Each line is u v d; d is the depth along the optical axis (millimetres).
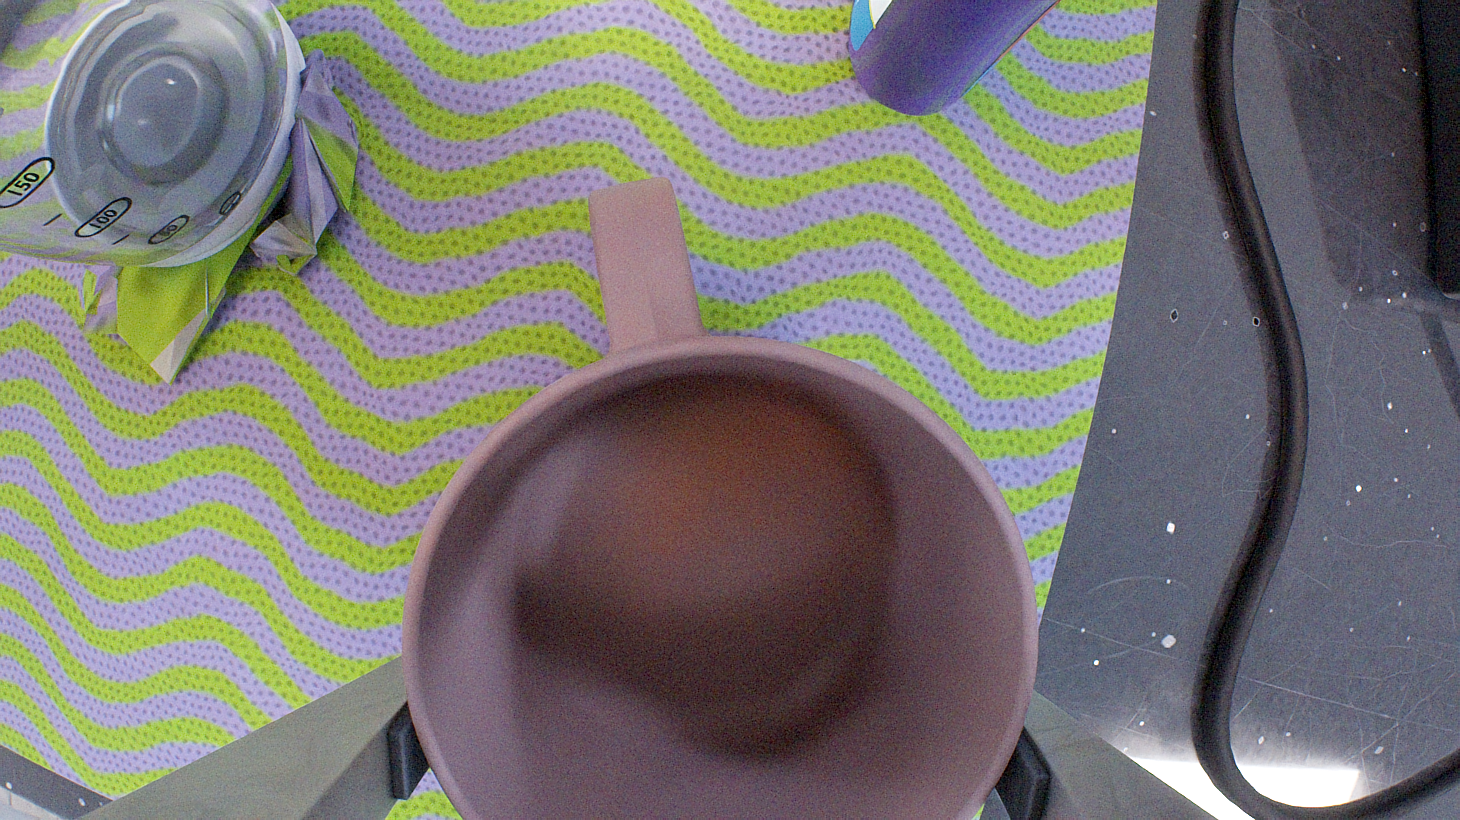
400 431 158
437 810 160
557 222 159
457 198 157
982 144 166
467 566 116
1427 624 182
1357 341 177
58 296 149
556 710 141
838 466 159
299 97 140
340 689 102
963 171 166
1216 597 175
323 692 157
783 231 163
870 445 143
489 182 157
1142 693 174
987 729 107
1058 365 169
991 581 111
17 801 889
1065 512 170
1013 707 103
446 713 102
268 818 71
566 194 159
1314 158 175
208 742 155
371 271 156
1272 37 173
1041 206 168
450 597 109
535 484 151
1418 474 180
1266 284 169
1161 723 174
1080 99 168
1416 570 181
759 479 159
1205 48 172
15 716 150
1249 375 174
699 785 139
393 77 156
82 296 147
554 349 160
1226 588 175
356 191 154
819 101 163
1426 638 182
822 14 163
